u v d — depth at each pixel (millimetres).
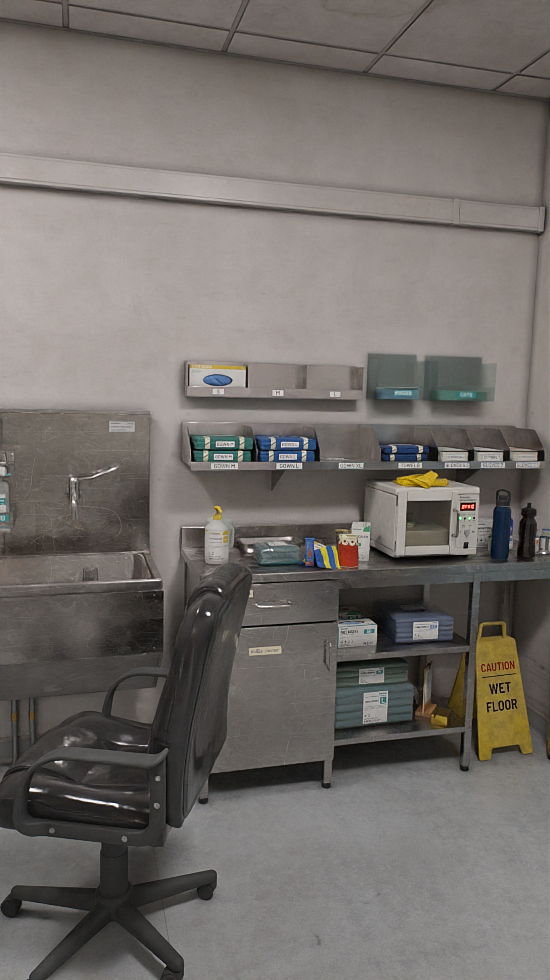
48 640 2554
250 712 2816
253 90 3016
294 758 2891
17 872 2421
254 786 2971
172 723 1790
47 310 2922
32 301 2904
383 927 2208
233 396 3068
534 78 3132
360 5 2579
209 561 2881
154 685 2913
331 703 2901
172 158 2969
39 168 2803
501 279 3419
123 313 2999
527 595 3560
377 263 3252
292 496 3296
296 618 2813
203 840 2610
